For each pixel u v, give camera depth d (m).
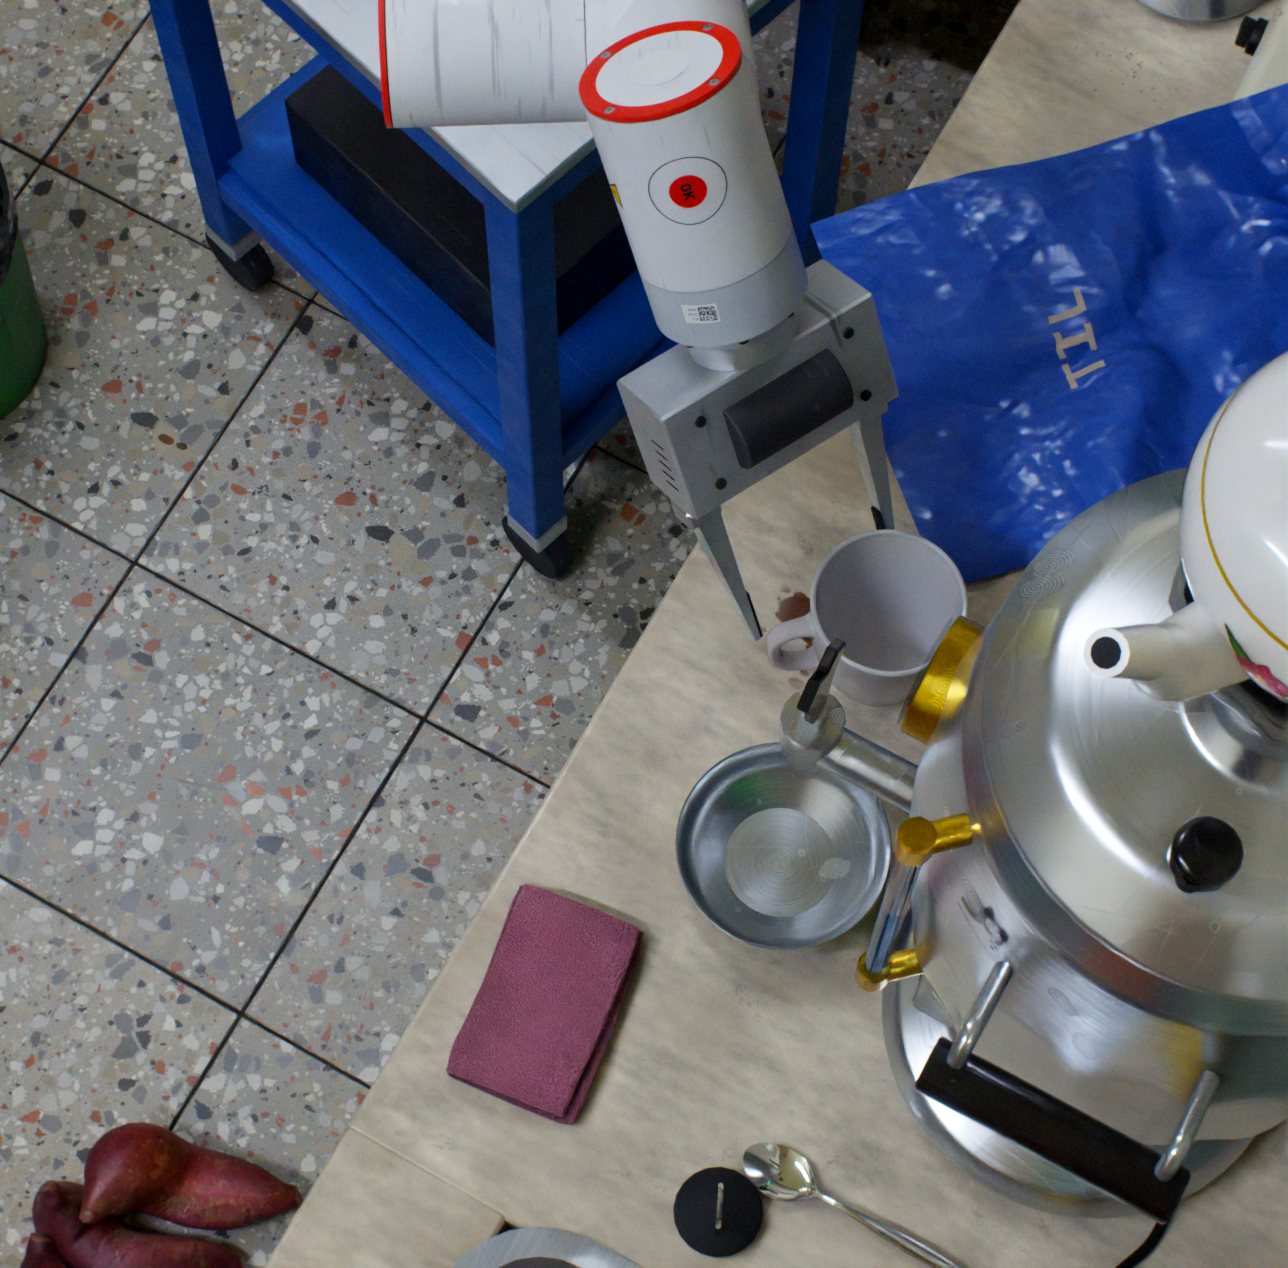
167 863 2.456
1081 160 1.730
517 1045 1.514
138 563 2.564
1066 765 1.066
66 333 2.646
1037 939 1.106
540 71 1.425
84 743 2.497
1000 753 1.085
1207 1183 1.481
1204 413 1.666
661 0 1.411
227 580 2.554
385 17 1.420
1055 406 1.664
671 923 1.557
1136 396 1.652
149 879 2.451
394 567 2.558
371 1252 1.492
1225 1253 1.490
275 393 2.623
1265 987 1.052
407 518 2.576
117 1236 2.280
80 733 2.500
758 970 1.548
